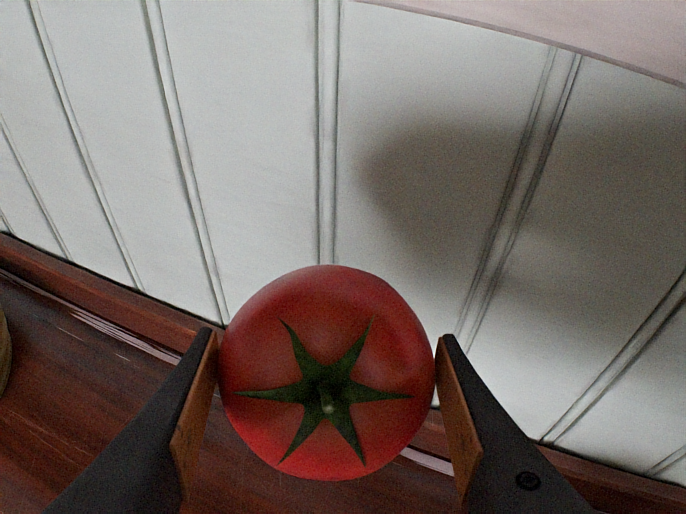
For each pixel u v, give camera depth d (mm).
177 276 351
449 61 164
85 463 342
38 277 430
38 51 236
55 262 410
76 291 410
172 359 403
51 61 240
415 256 240
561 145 169
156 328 390
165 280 363
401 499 336
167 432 96
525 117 167
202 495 333
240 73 201
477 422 103
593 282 207
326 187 232
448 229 220
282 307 120
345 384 119
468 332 268
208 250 311
